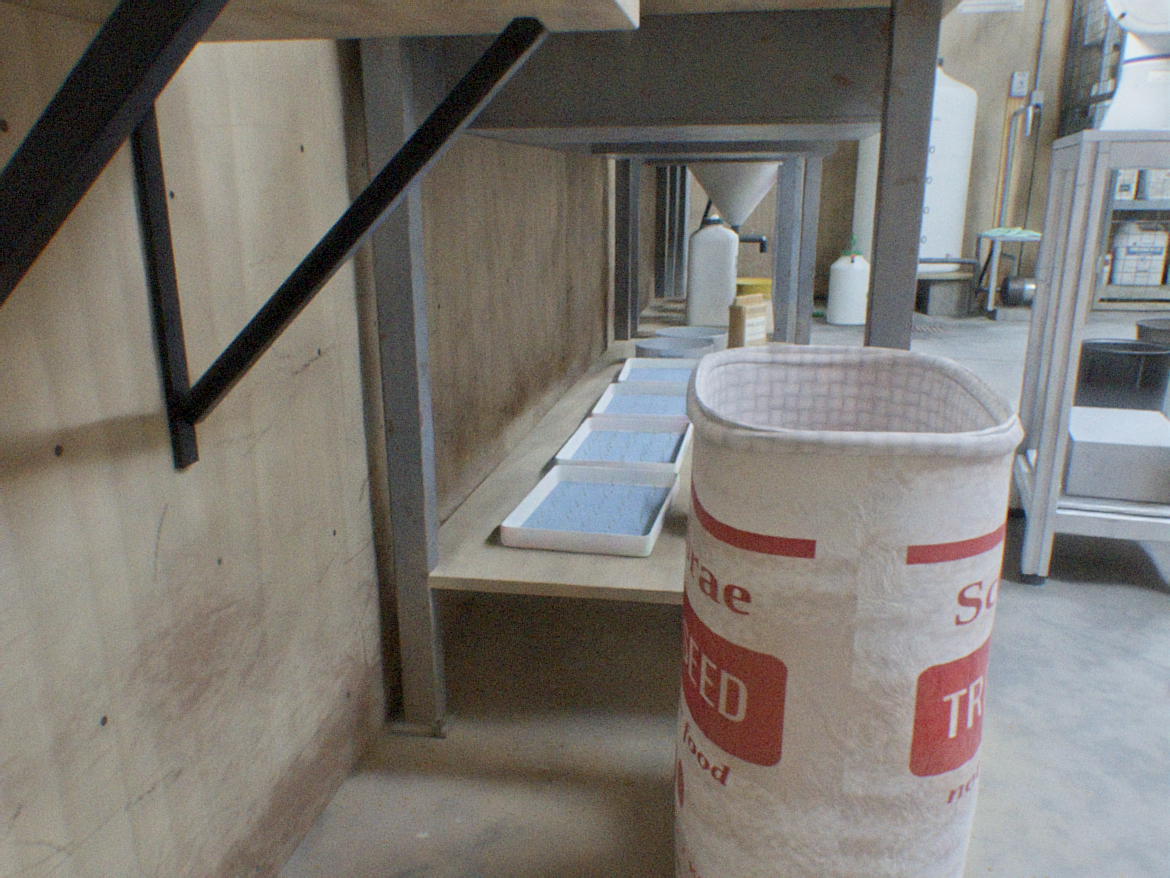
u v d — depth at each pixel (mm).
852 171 5706
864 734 675
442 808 1108
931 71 945
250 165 877
